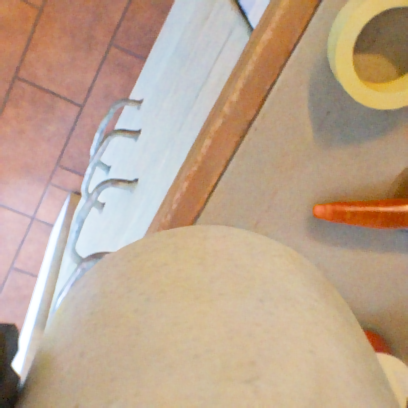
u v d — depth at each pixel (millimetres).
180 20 945
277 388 67
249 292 82
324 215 424
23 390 86
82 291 94
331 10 372
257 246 96
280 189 426
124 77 1297
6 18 1225
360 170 424
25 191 1401
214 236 97
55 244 1214
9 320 1564
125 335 77
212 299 80
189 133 562
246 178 420
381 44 384
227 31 585
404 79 389
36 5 1218
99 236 834
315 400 67
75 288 98
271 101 396
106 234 784
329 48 378
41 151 1360
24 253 1476
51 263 1150
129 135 858
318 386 70
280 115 401
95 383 71
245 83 389
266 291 84
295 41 380
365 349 87
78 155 1370
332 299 93
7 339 88
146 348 73
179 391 66
